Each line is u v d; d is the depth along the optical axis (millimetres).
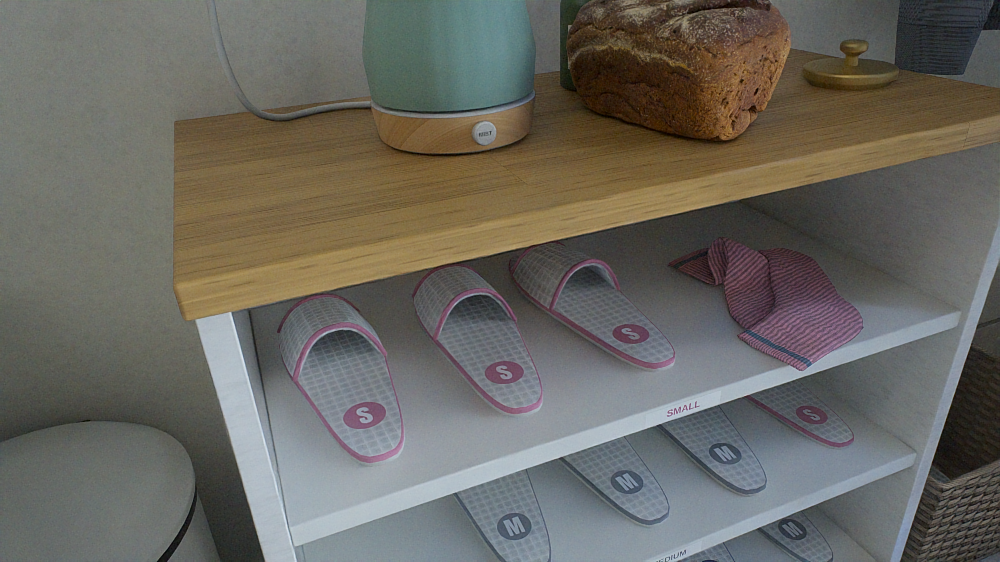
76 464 582
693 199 437
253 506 418
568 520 657
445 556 627
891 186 678
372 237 373
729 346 602
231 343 368
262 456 406
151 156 617
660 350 585
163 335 690
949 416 1061
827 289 673
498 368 571
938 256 649
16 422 671
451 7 443
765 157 460
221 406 382
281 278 353
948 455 1076
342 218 398
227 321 362
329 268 361
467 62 454
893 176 674
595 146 497
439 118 470
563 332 633
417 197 423
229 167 489
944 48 758
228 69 546
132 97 592
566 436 509
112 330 669
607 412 531
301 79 638
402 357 608
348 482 477
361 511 461
